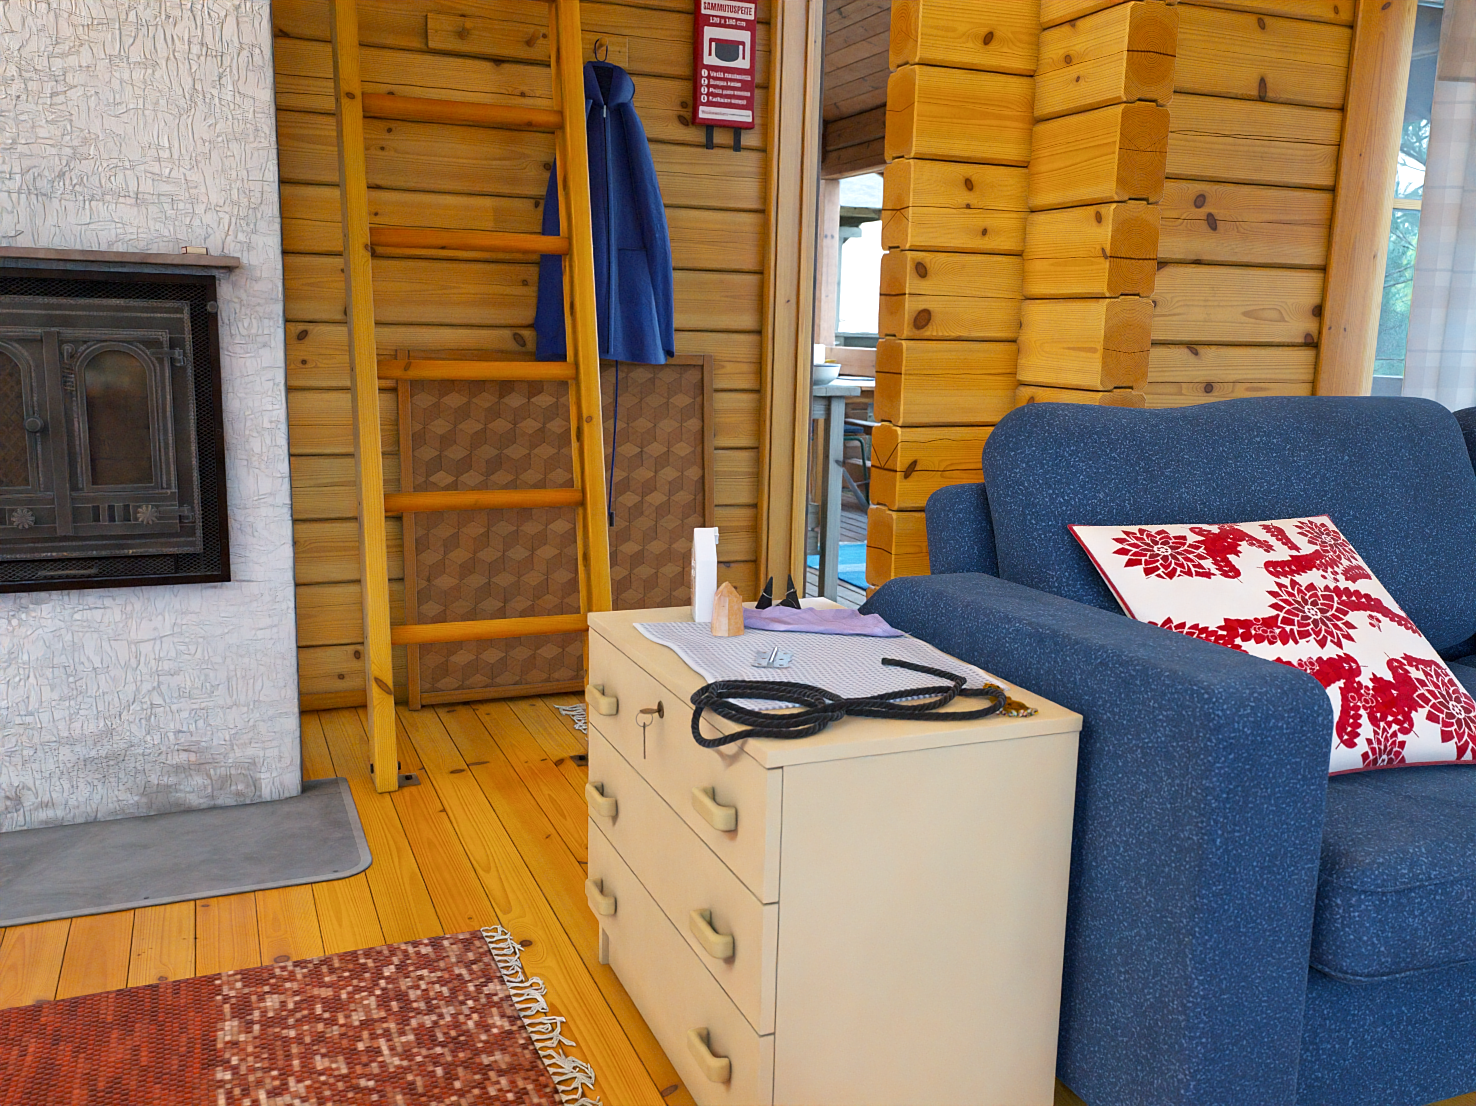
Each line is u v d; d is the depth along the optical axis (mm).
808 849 1370
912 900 1435
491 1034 1820
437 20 3122
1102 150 2252
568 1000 1928
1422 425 2130
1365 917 1383
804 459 3667
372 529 2748
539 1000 1920
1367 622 1729
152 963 2014
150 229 2412
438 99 2876
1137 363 2315
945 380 2458
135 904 2201
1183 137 2570
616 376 3372
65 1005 1878
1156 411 1981
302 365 3156
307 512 3221
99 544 2441
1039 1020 1537
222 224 2456
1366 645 1693
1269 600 1711
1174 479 1918
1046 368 2428
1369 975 1400
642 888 1753
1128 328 2294
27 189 2327
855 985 1425
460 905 2230
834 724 1424
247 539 2575
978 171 2406
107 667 2516
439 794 2743
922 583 1866
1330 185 2737
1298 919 1392
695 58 3371
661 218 3320
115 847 2432
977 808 1447
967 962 1480
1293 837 1368
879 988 1438
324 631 3288
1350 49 2692
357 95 2762
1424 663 1708
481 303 3296
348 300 2805
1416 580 2081
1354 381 2835
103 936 2099
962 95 2366
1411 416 2133
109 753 2544
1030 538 1896
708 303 3532
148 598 2522
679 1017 1633
